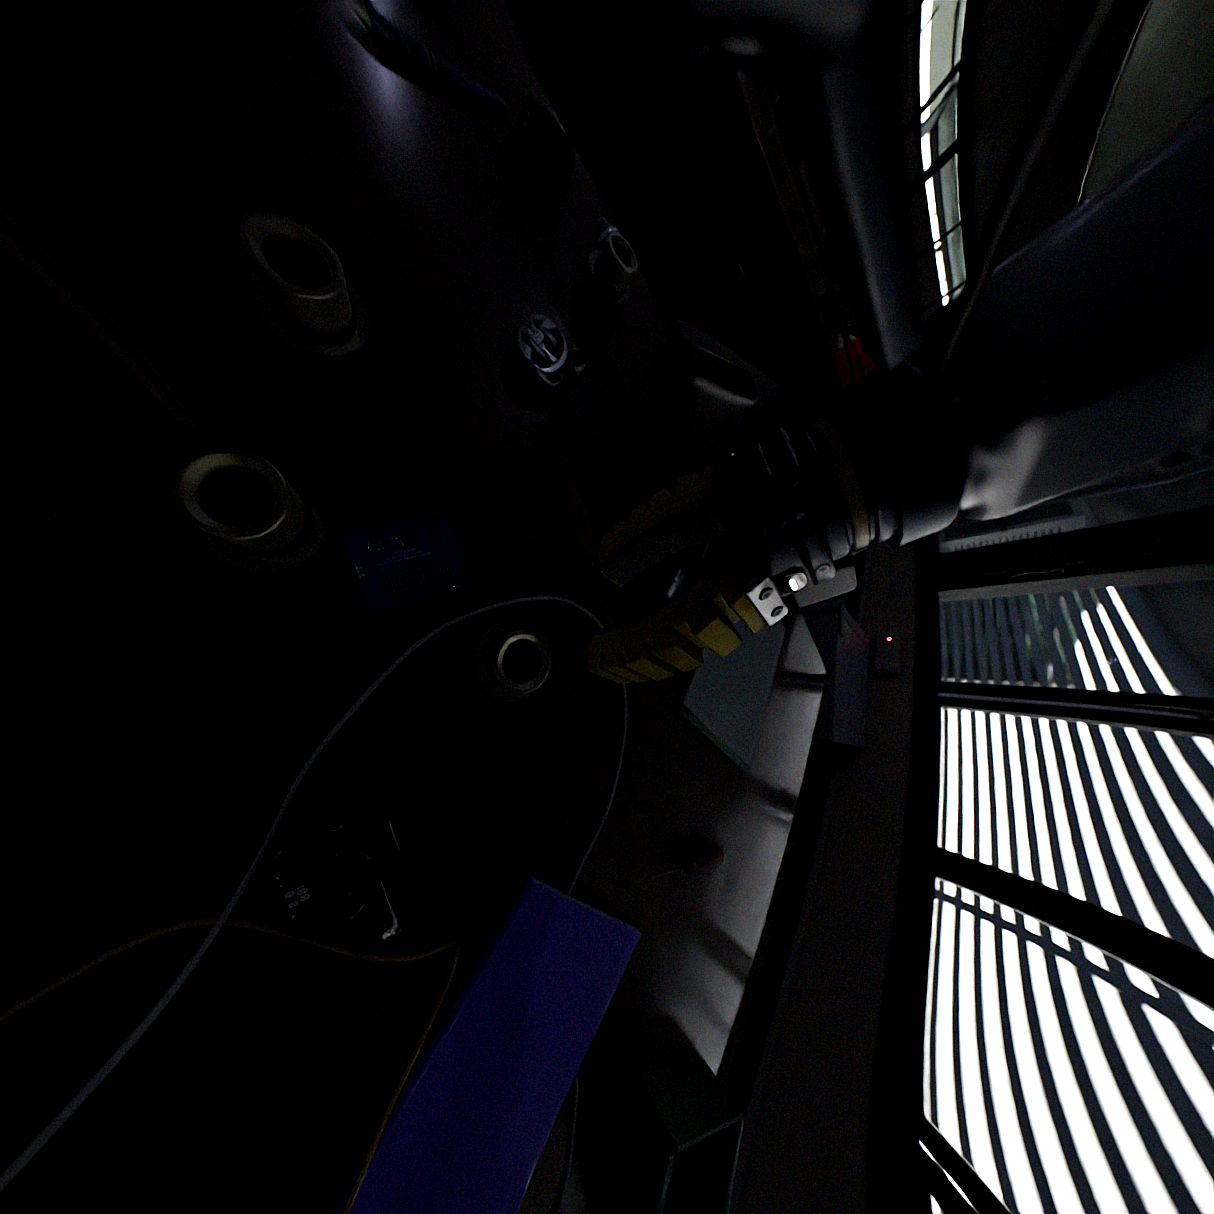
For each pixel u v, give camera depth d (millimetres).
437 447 208
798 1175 556
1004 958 1021
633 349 345
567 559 273
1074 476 52
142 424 118
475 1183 173
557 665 260
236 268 138
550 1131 218
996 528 1519
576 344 292
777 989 790
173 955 114
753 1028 760
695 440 285
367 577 171
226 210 137
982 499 61
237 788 132
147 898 111
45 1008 101
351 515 174
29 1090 101
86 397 110
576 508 253
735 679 430
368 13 177
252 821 135
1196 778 1029
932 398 52
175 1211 112
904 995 631
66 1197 105
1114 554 873
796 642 595
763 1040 730
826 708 856
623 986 280
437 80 210
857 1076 595
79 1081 104
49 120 114
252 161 144
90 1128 106
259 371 145
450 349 215
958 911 1198
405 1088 160
